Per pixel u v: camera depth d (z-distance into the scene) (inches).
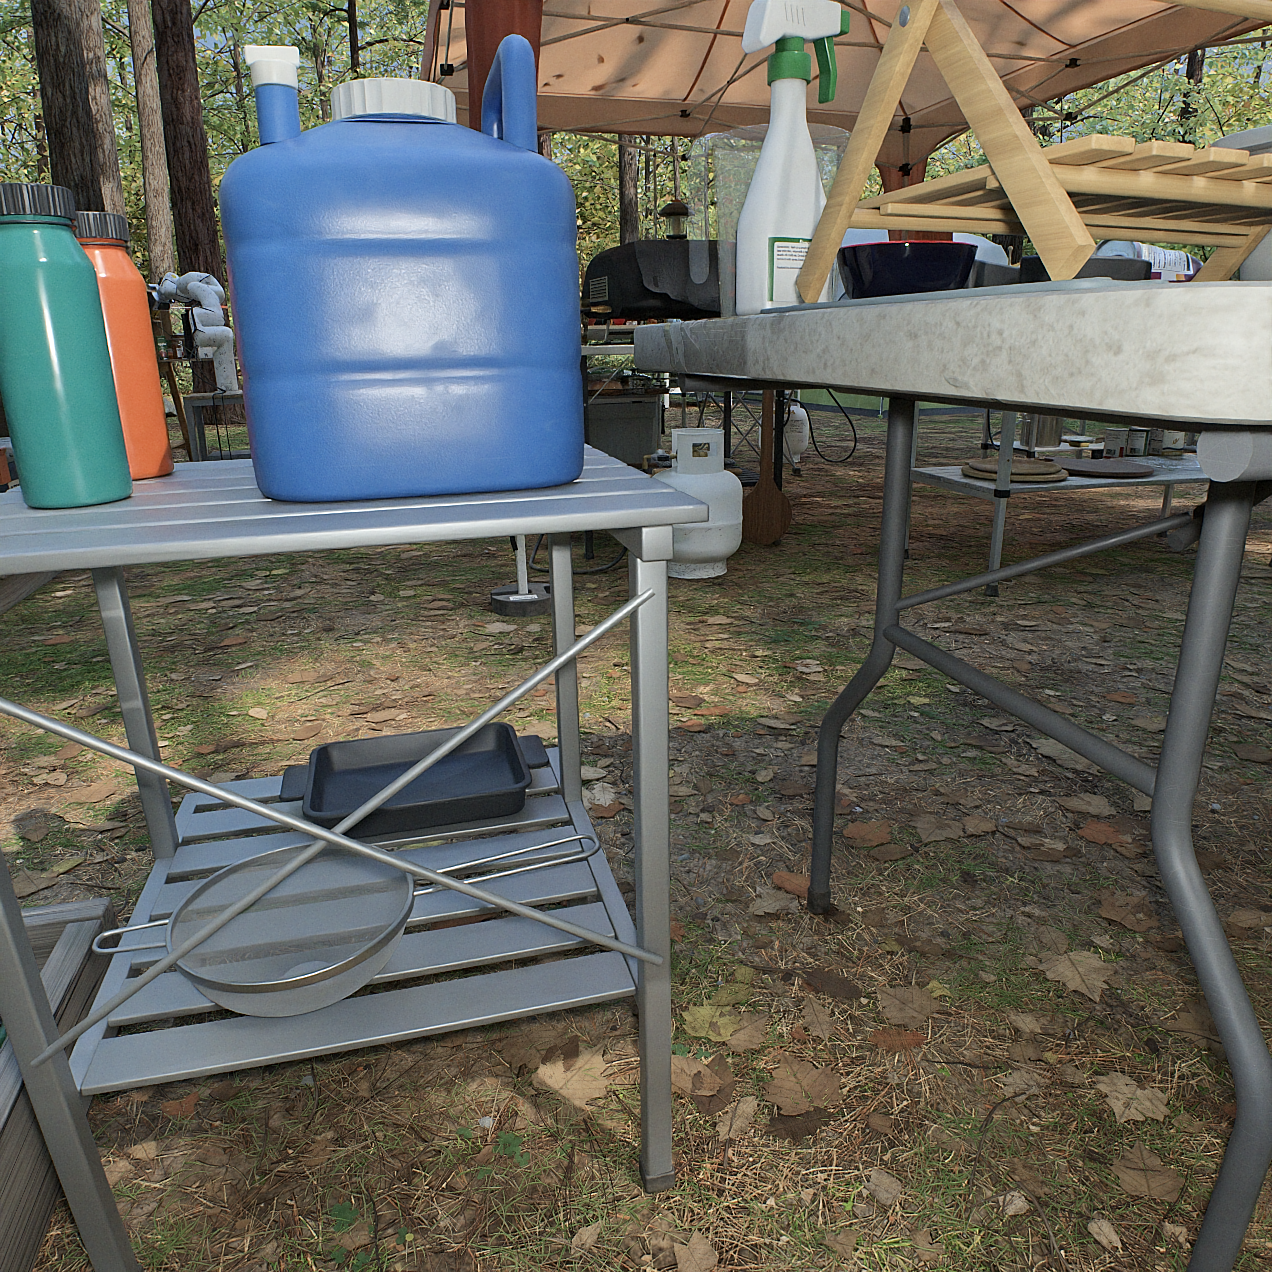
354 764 42.96
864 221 21.22
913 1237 28.14
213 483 27.79
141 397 28.40
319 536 20.08
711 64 184.39
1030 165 15.05
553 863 29.86
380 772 42.66
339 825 23.01
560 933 30.99
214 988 24.41
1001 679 76.15
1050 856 49.62
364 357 22.40
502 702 23.18
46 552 18.61
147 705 34.79
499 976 28.86
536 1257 27.86
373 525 20.50
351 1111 33.49
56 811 56.04
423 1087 34.75
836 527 139.09
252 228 21.16
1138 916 44.04
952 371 15.58
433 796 40.32
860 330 18.53
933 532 134.58
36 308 22.11
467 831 37.77
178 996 27.87
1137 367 11.56
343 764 42.80
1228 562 20.17
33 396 22.68
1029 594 101.14
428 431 23.37
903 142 214.39
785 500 123.96
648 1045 28.12
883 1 168.91
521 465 24.39
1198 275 26.03
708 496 105.38
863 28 180.65
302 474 23.03
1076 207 20.94
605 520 21.80
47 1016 22.93
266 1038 26.16
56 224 22.30
